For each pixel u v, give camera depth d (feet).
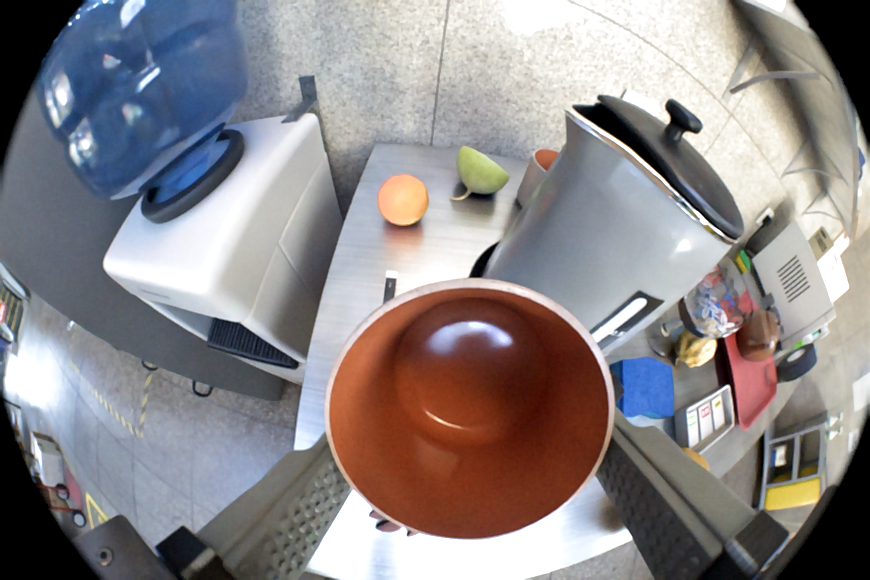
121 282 0.584
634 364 0.739
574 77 0.944
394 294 0.887
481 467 0.309
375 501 0.188
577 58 0.848
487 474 0.286
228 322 1.426
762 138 0.639
